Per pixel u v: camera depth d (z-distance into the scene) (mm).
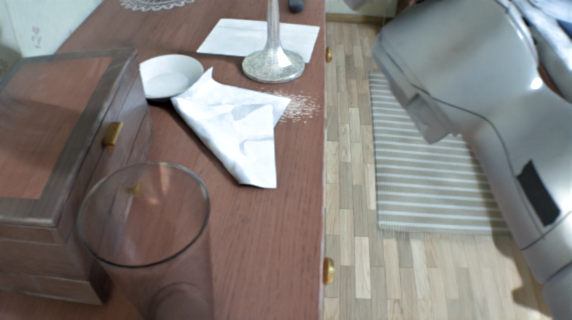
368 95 2148
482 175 1743
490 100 178
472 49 170
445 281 1383
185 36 715
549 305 152
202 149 509
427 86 179
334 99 2117
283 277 387
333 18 2736
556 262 142
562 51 1544
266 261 399
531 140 163
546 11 1859
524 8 1863
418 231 1538
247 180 461
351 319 1292
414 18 184
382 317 1294
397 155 1826
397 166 1778
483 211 1599
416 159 1810
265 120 546
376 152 1839
